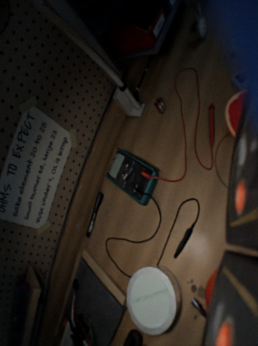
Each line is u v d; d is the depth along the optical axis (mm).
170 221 388
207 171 369
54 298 477
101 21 415
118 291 392
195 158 396
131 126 561
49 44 313
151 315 297
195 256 330
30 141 341
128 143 545
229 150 349
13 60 257
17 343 317
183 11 606
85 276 464
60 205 454
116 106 539
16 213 340
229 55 411
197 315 285
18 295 317
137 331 331
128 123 574
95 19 398
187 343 274
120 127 579
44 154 380
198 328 274
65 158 436
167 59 561
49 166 399
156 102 464
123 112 573
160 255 377
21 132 316
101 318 388
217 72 422
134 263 409
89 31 409
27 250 381
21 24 244
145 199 415
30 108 321
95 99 474
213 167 363
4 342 323
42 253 425
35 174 369
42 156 376
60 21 207
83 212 524
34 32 274
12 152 308
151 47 403
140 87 598
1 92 256
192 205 368
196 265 322
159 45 390
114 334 372
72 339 392
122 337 358
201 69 459
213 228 325
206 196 354
